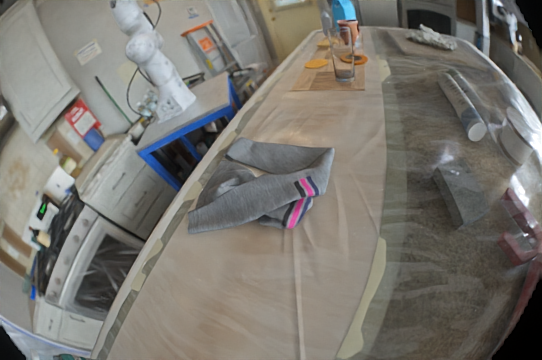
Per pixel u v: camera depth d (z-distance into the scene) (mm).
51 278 419
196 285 232
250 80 1878
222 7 2476
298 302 178
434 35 411
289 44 2813
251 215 267
